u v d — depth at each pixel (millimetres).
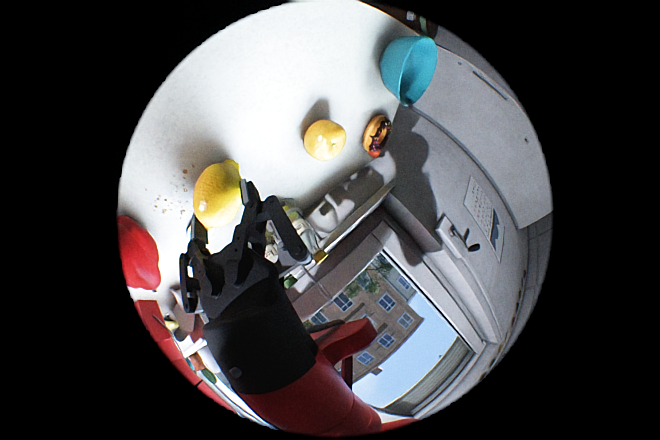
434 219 403
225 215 107
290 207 275
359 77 144
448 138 646
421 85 162
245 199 105
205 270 68
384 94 211
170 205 84
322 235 367
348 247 458
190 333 136
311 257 99
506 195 452
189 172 89
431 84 471
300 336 61
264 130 134
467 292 331
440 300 369
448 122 587
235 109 87
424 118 709
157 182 56
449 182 477
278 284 79
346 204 404
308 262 97
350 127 244
